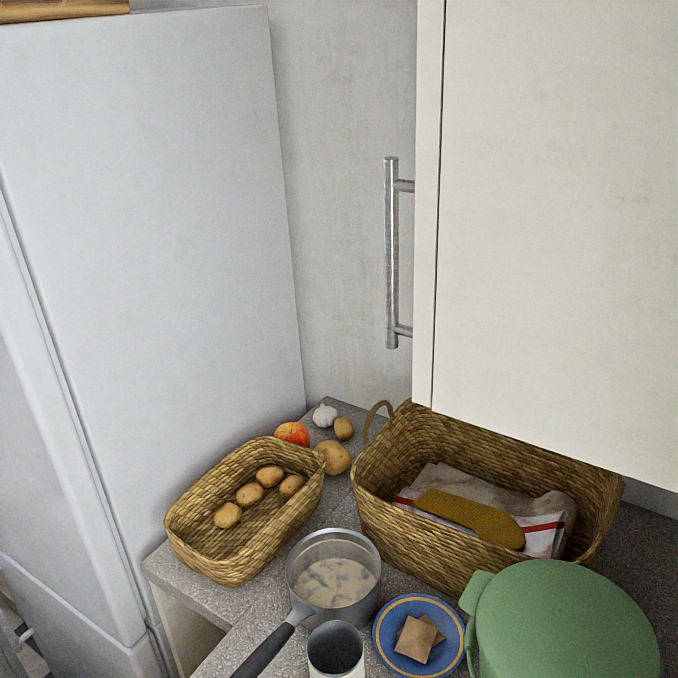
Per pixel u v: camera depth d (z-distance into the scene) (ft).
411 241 3.648
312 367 4.682
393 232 1.566
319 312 4.365
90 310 2.877
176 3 3.825
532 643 2.170
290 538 3.492
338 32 3.297
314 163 3.789
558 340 1.323
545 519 3.129
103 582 3.405
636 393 1.277
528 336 1.361
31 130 2.428
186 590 3.237
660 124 1.029
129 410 3.240
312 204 3.948
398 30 3.106
